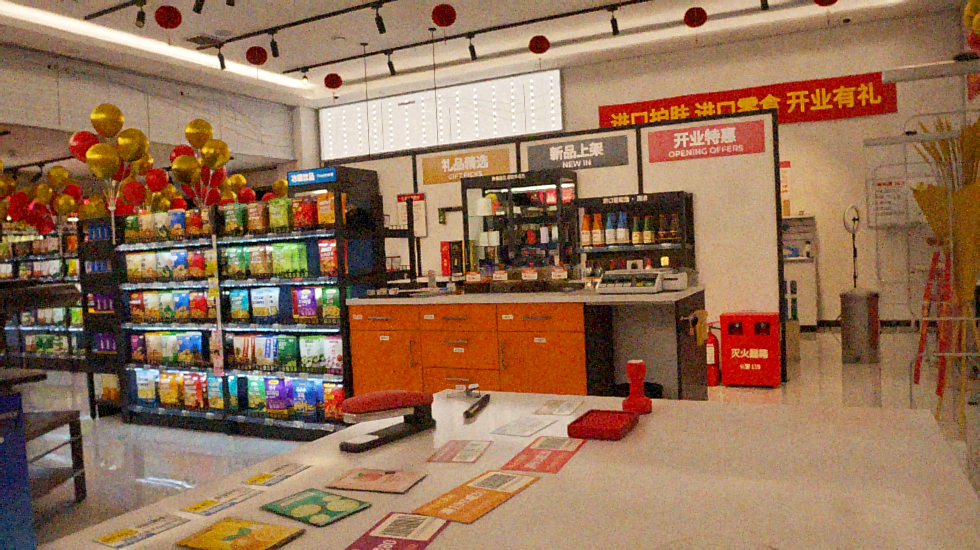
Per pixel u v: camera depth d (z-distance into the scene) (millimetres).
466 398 1075
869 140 2714
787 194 8602
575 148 6037
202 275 4673
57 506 3206
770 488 618
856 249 7923
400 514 603
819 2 6896
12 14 7013
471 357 3761
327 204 4158
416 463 752
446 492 656
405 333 3937
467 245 6067
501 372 3687
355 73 10316
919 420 806
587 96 9666
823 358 6330
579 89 9711
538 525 566
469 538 546
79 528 3001
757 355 5203
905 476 624
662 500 606
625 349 3851
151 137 9014
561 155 6096
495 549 524
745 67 8739
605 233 5938
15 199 8072
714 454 728
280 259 4341
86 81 8203
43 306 246
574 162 6048
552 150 6130
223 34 8144
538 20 8232
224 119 10135
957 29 7695
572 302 3494
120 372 5029
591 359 3538
